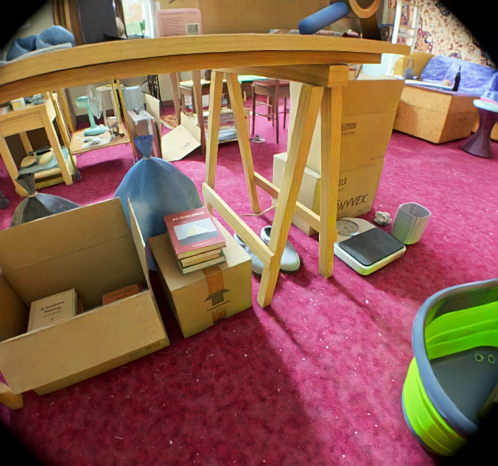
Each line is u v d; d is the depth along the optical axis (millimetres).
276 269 827
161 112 3611
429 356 685
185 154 2052
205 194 1183
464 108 2195
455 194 1530
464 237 1183
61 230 732
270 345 793
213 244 717
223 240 728
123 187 884
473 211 1369
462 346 692
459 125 2295
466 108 2213
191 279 721
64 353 582
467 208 1396
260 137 2424
